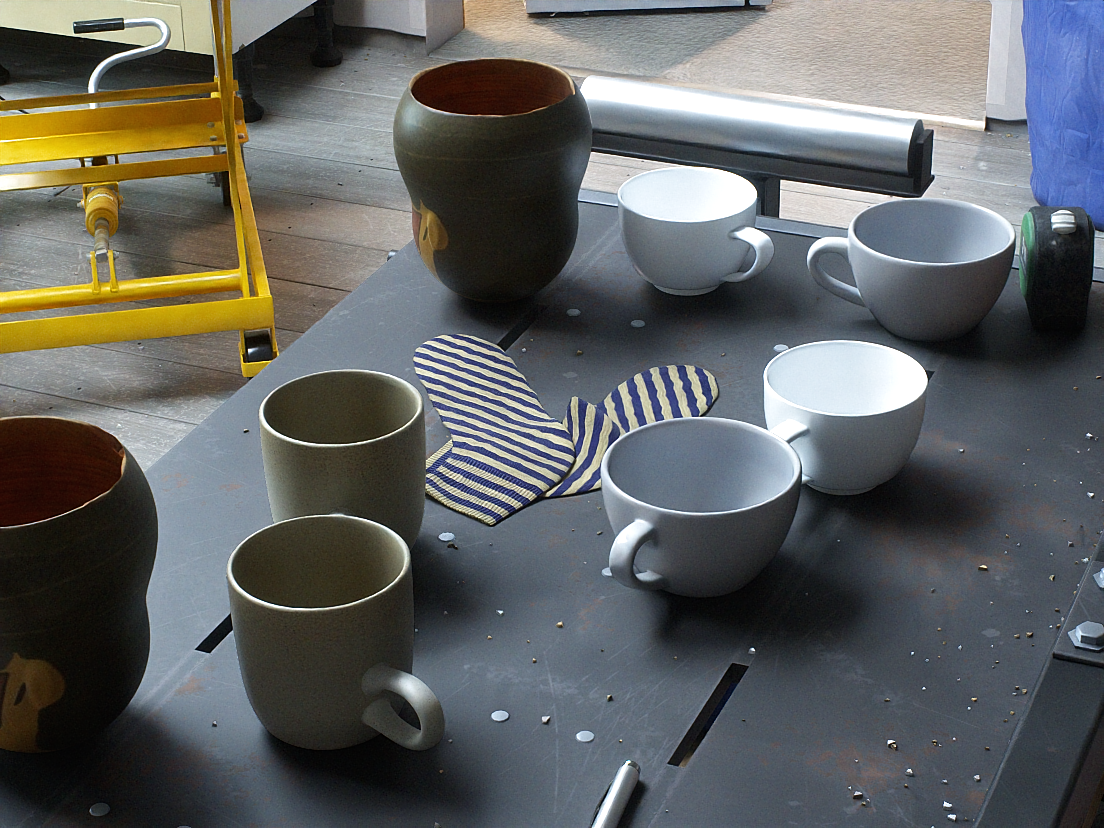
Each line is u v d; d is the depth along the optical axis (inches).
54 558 41.35
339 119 156.87
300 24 170.56
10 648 42.00
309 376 50.65
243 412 56.59
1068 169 137.93
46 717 43.03
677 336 59.64
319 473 48.27
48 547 41.30
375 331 60.21
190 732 45.39
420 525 50.41
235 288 120.83
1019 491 52.67
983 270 57.49
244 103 156.46
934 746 44.55
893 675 46.60
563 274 62.94
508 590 49.56
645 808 43.10
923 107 156.74
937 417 55.71
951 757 44.24
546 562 50.48
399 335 59.99
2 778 44.22
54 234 141.60
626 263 63.47
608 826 42.09
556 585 49.69
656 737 44.98
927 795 43.26
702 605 48.92
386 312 61.16
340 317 60.95
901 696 45.98
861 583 49.52
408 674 43.11
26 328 118.29
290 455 48.35
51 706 42.90
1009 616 48.33
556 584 49.72
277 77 163.98
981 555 50.38
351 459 48.11
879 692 46.11
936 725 45.13
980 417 55.67
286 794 43.66
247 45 154.45
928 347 58.85
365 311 61.23
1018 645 47.41
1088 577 47.72
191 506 52.80
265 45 169.74
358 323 60.63
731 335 59.63
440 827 42.73
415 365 58.42
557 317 60.71
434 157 58.07
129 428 120.39
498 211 58.54
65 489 45.68
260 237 140.59
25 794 43.78
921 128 67.10
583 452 54.17
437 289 62.29
